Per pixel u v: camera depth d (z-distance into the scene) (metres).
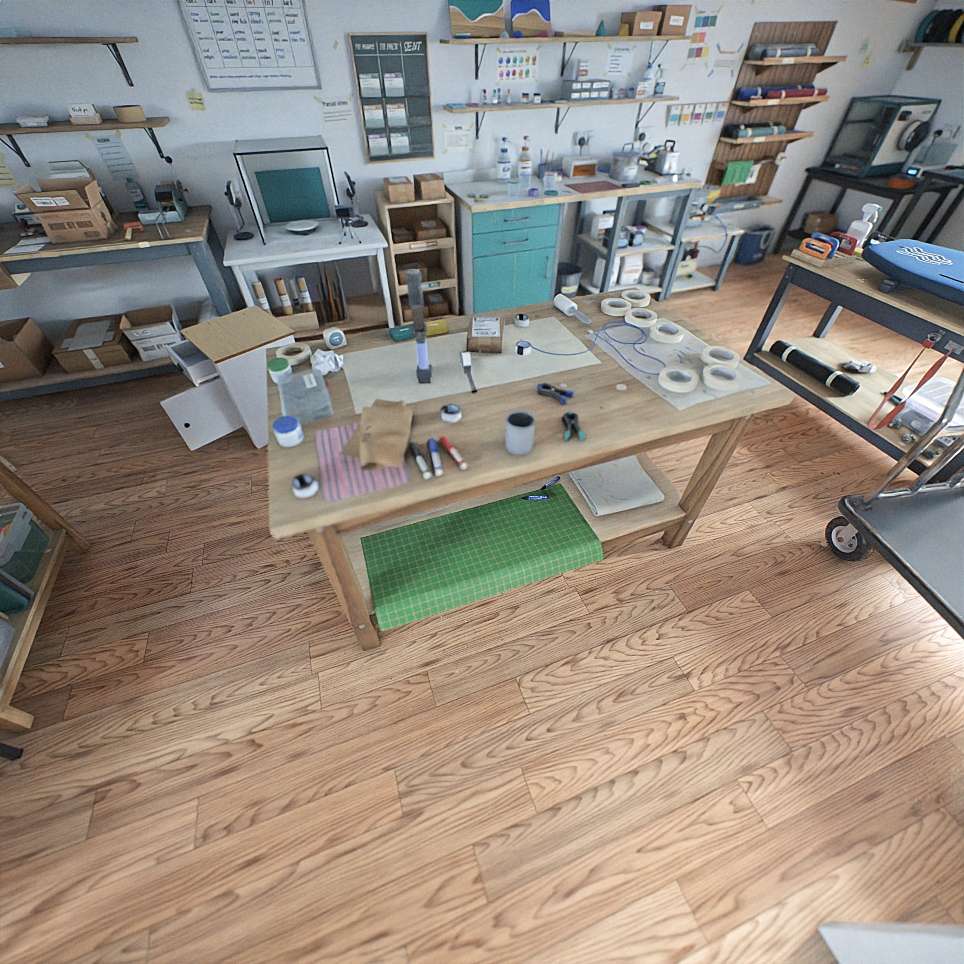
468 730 1.501
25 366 2.638
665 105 3.359
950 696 1.570
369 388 1.436
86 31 2.231
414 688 1.598
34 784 1.404
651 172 3.388
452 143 3.063
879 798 1.365
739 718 1.523
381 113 2.809
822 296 2.317
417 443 1.245
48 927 1.181
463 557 1.698
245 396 2.309
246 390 2.296
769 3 3.140
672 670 1.638
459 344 1.634
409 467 1.176
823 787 1.385
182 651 1.700
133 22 2.260
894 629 1.745
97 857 1.279
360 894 1.220
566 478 1.996
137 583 1.911
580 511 1.858
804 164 4.100
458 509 1.870
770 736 1.484
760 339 2.704
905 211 3.532
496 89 2.944
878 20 3.465
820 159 4.121
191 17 2.307
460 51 2.754
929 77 3.663
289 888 1.229
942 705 1.550
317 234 2.830
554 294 3.648
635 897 1.212
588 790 1.382
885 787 1.384
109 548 2.042
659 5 2.860
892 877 1.239
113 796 1.380
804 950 1.142
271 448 1.234
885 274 2.076
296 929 1.174
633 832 1.309
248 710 1.551
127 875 1.251
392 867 1.258
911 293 2.058
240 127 2.653
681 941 1.154
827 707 1.546
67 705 1.567
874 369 2.571
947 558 1.631
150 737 1.494
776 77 3.482
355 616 1.504
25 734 1.504
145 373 2.816
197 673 1.641
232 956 1.141
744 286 4.061
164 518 2.166
